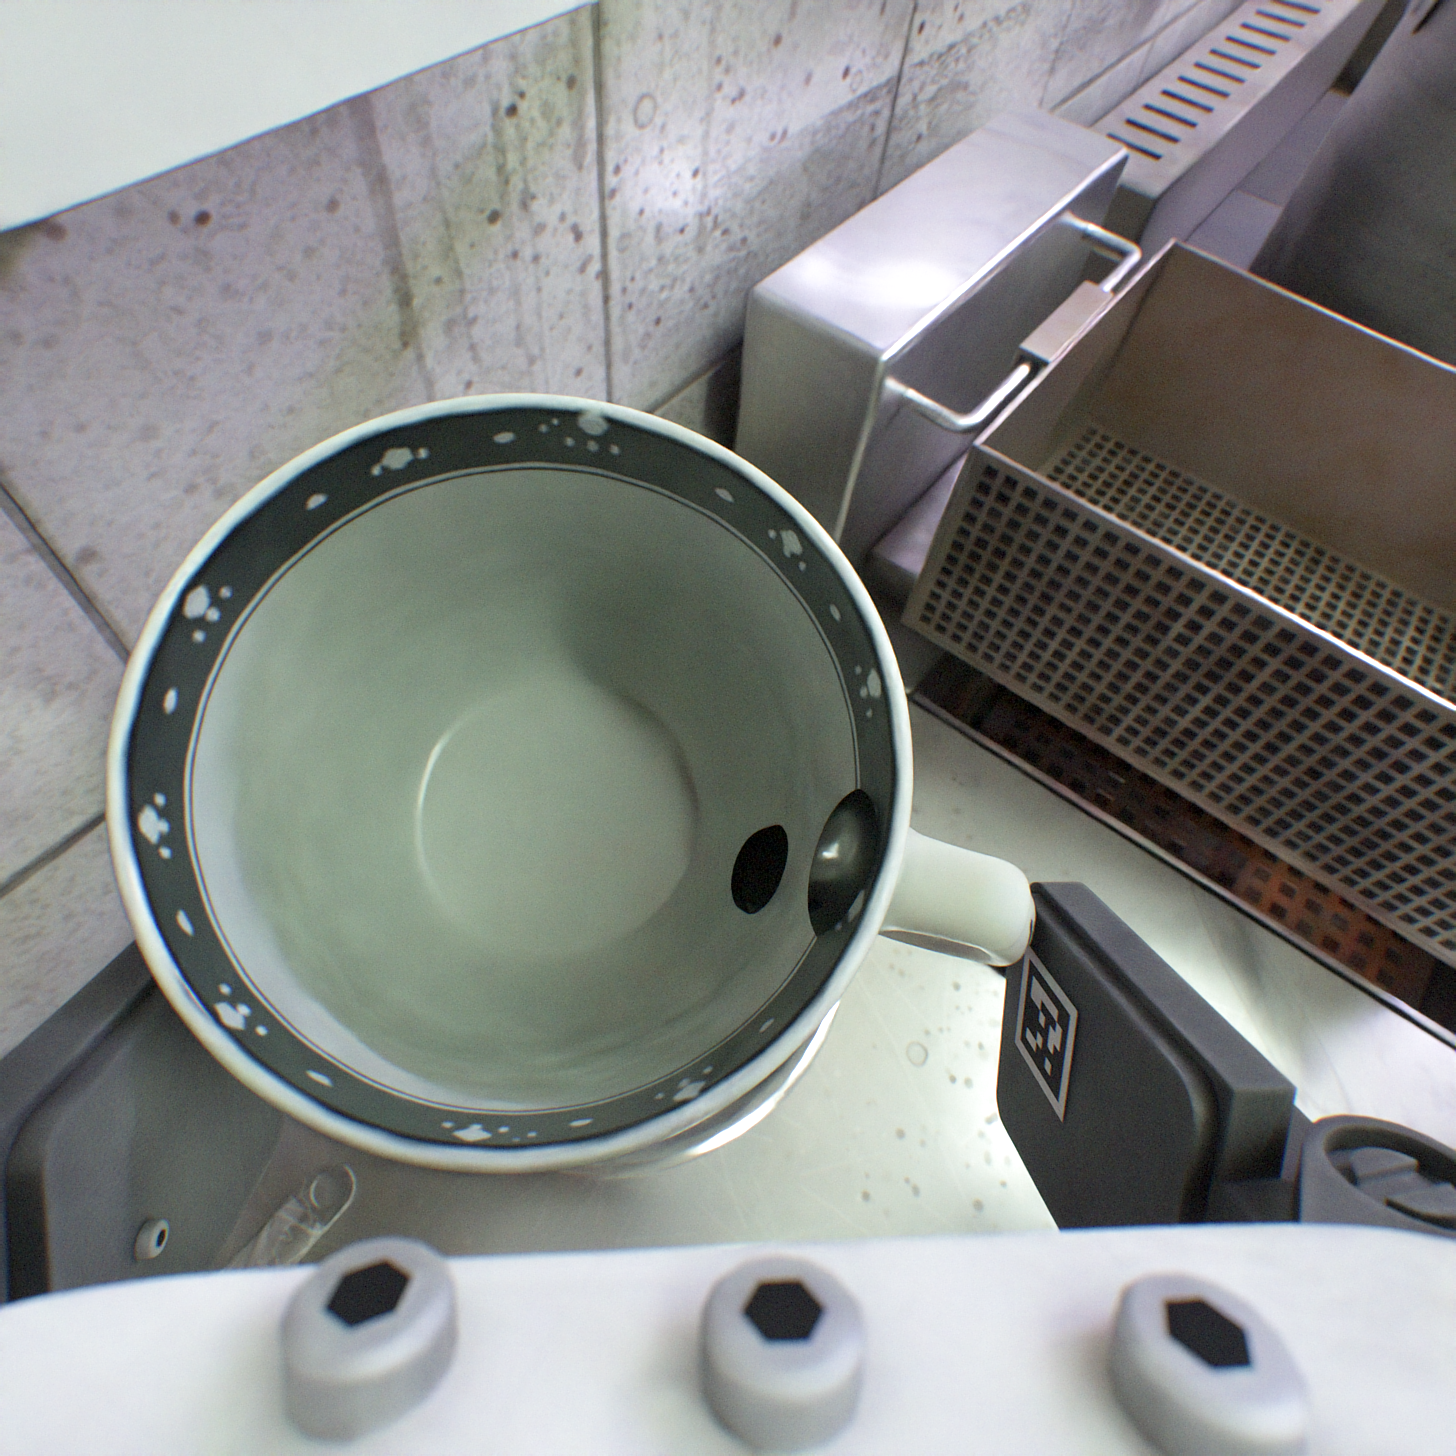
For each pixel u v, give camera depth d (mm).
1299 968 418
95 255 199
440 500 104
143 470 236
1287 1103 71
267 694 104
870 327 372
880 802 91
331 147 228
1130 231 614
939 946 113
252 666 99
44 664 243
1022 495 382
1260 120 732
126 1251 75
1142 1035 80
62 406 211
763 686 129
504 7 113
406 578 116
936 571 439
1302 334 471
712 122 340
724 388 459
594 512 112
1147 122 647
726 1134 294
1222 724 396
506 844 142
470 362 309
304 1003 93
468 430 93
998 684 662
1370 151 558
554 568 129
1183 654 384
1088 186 455
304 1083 77
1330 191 588
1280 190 816
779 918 113
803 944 97
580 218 313
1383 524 507
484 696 146
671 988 127
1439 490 478
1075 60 592
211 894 89
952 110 492
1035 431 466
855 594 92
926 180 438
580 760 146
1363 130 565
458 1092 91
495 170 273
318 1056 84
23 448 209
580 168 300
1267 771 397
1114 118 645
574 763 146
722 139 350
